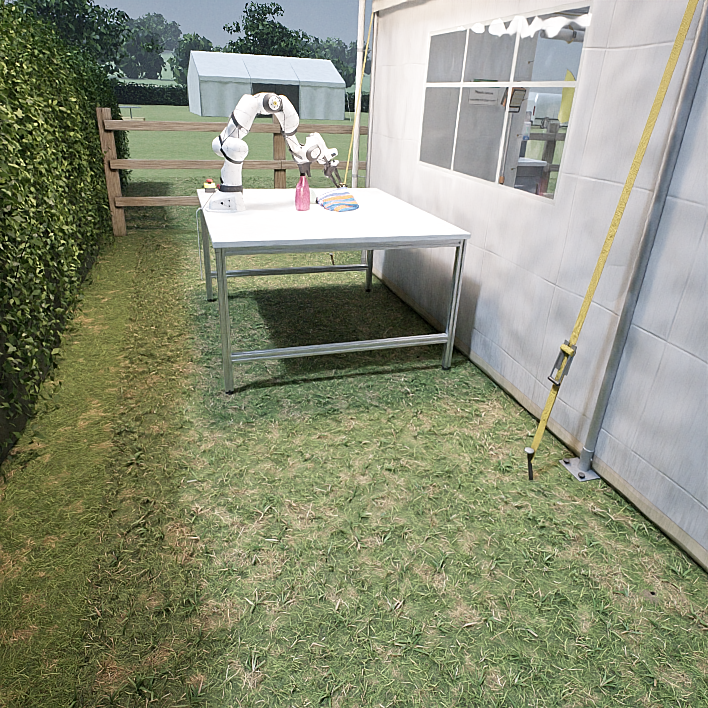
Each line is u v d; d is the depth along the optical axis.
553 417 2.511
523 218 2.579
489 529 1.975
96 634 1.523
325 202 3.218
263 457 2.307
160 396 2.704
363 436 2.483
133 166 5.313
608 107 2.011
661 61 1.771
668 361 1.872
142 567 1.747
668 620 1.646
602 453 2.226
